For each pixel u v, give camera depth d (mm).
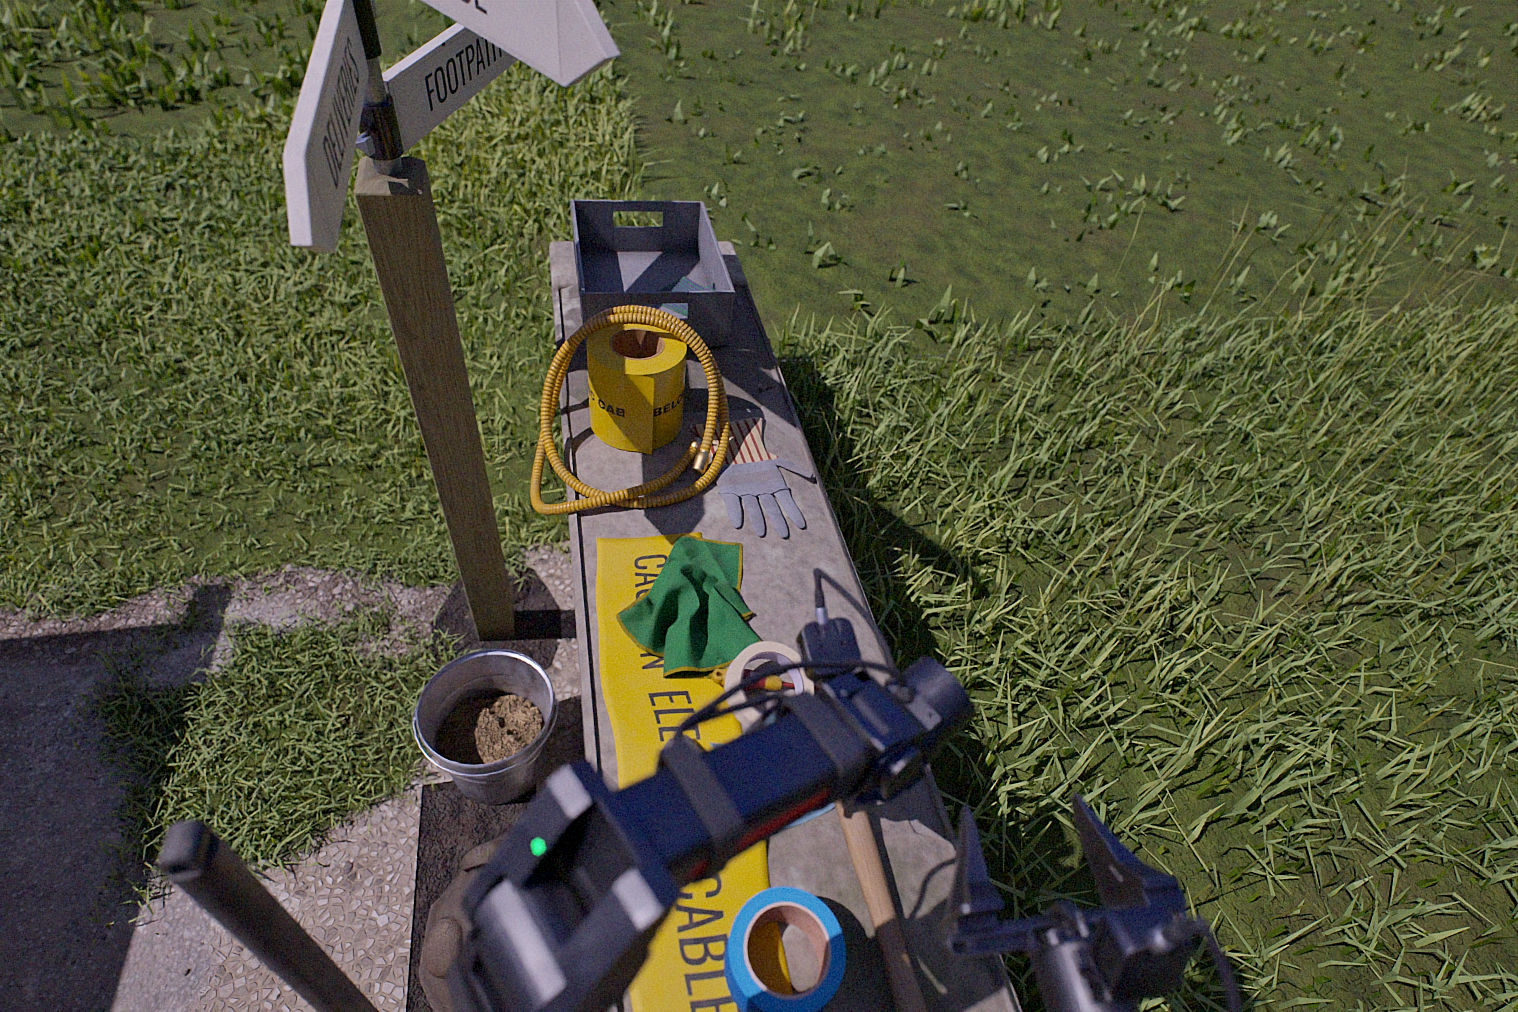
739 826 419
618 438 1240
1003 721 1415
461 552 1769
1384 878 1304
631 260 1634
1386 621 1689
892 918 795
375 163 1101
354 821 1737
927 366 2101
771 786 454
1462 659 1643
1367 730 1495
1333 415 2178
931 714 603
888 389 2016
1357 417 2186
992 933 534
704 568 1103
